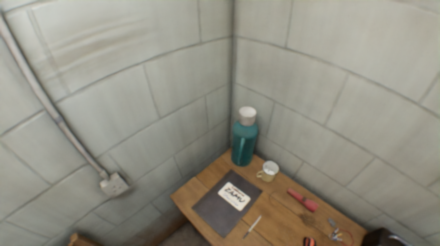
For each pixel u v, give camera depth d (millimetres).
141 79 467
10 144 240
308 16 404
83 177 447
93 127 415
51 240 405
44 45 233
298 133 665
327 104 506
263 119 784
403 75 283
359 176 514
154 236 1020
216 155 1080
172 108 619
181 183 932
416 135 304
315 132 596
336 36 377
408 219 383
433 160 277
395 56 280
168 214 1005
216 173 856
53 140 331
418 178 326
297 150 713
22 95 234
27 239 323
